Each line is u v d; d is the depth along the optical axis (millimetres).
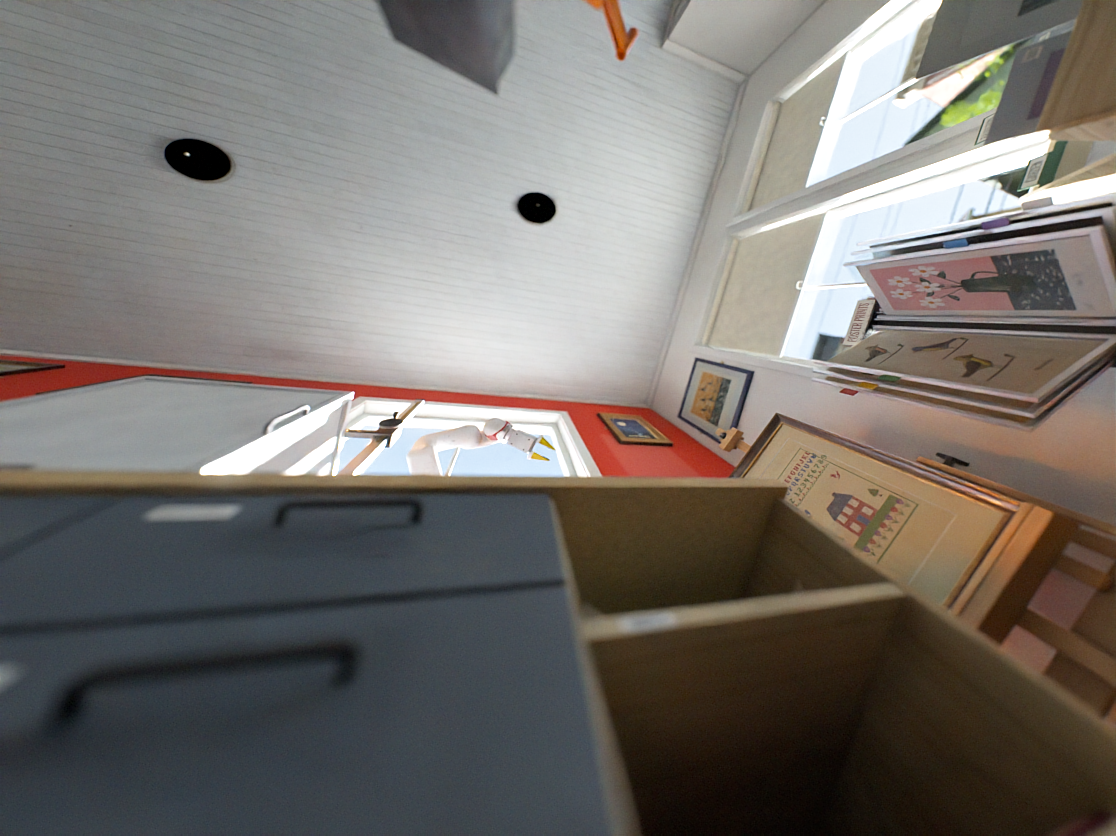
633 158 2370
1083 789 243
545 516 371
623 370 2603
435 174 2045
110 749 148
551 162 2221
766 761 335
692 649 282
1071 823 244
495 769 161
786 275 1689
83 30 1559
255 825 134
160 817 132
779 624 308
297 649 179
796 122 1897
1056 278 655
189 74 1680
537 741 174
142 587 222
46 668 173
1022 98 597
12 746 145
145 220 1717
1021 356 695
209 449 450
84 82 1588
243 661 170
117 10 1579
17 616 194
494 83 424
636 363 2625
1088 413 720
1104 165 610
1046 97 576
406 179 2007
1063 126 544
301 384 1865
